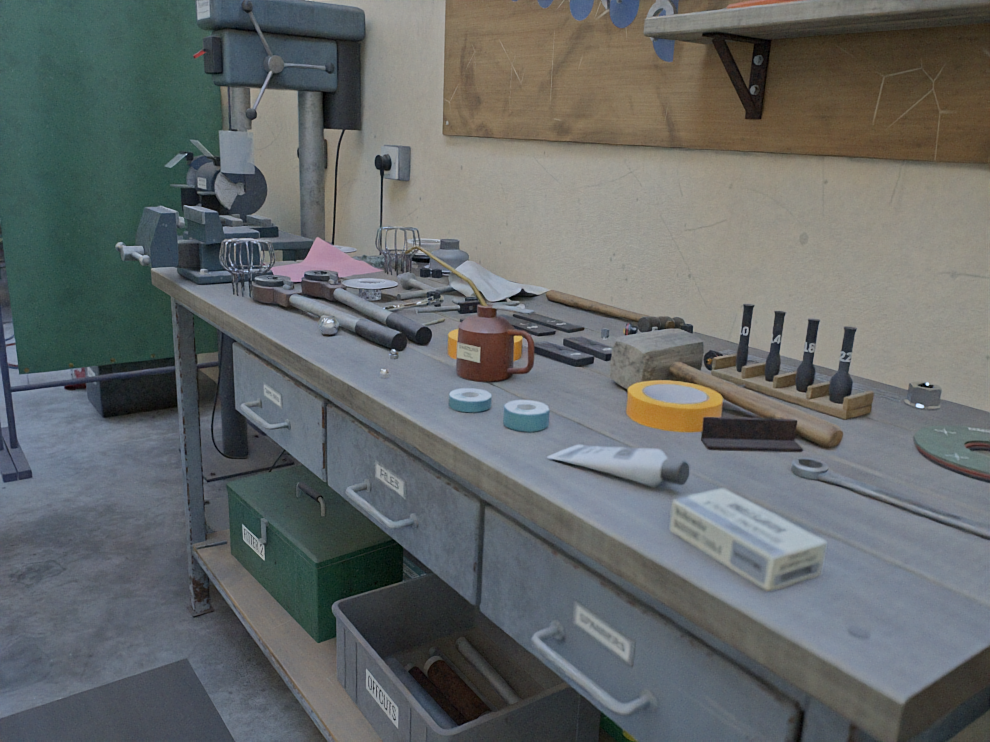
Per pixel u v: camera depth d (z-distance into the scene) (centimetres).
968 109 110.1
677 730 74.1
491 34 189.8
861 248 126.4
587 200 173.9
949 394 118.6
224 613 214.2
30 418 343.6
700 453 94.0
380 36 233.6
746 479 87.4
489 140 198.7
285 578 178.4
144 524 258.8
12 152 282.9
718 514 71.8
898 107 117.4
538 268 189.9
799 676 59.9
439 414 103.1
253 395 154.1
